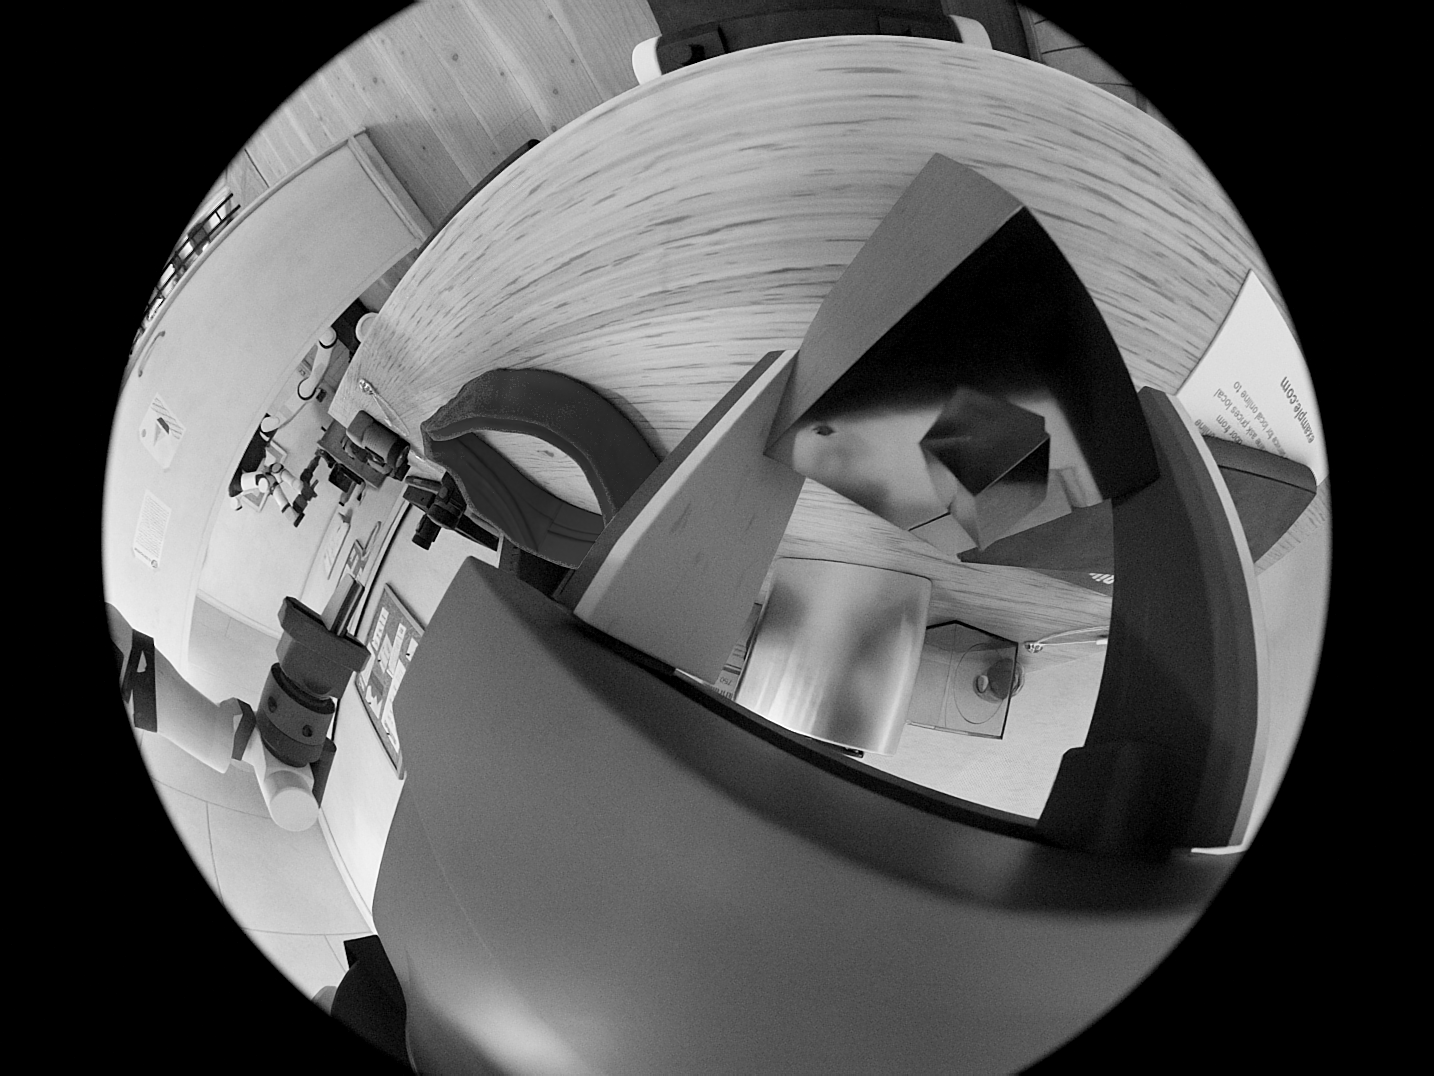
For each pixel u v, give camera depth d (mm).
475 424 103
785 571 201
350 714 657
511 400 105
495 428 102
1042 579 119
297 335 414
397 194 463
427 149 352
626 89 311
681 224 54
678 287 71
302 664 153
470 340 106
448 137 339
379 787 498
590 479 124
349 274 493
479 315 92
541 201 51
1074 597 117
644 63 190
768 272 61
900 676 146
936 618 214
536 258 68
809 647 171
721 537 52
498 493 213
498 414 98
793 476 66
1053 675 289
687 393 107
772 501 62
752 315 73
